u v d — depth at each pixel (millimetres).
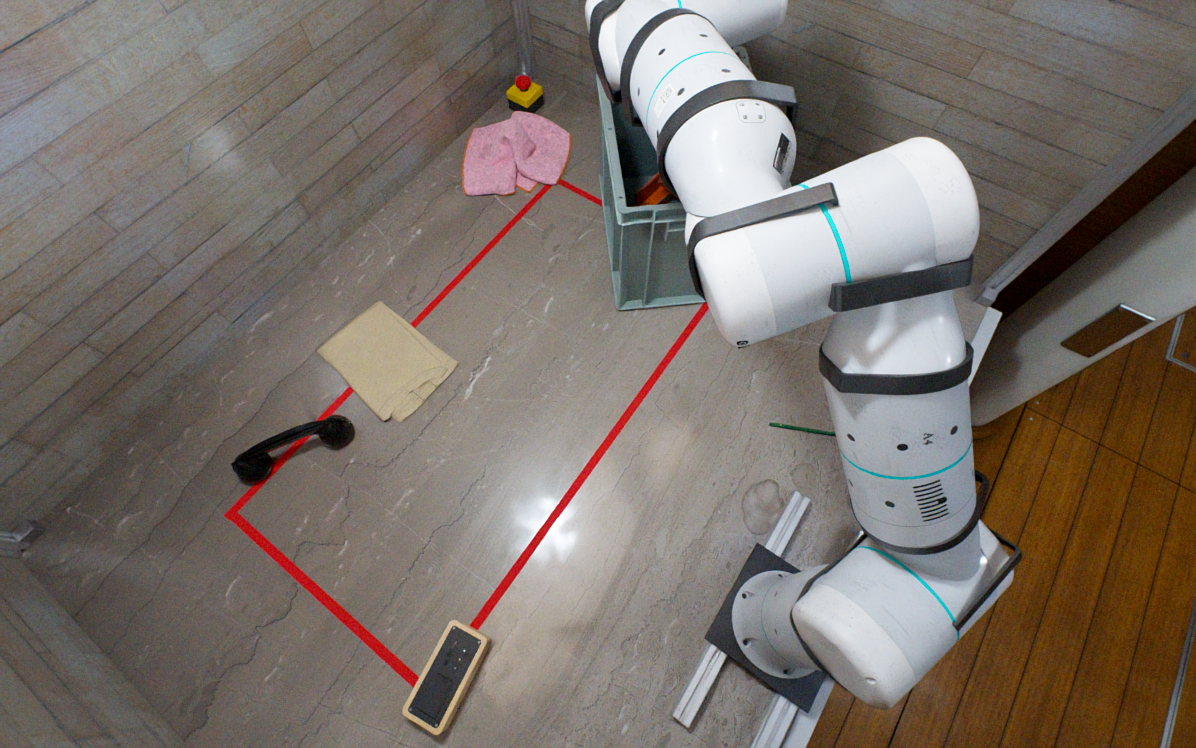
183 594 981
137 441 1109
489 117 1485
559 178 1371
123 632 957
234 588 983
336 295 1249
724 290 383
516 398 1128
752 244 380
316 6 980
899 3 914
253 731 888
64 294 885
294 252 1211
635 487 1043
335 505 1043
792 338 1172
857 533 975
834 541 992
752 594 891
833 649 535
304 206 1172
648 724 879
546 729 879
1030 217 1052
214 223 1029
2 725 686
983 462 1778
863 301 378
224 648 942
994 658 1540
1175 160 1238
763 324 396
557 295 1234
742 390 1123
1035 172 988
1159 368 1904
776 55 1102
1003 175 1023
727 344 1169
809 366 1142
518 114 1425
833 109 1118
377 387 1136
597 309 1215
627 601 958
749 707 885
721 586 964
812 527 1003
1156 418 1827
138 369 1053
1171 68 783
